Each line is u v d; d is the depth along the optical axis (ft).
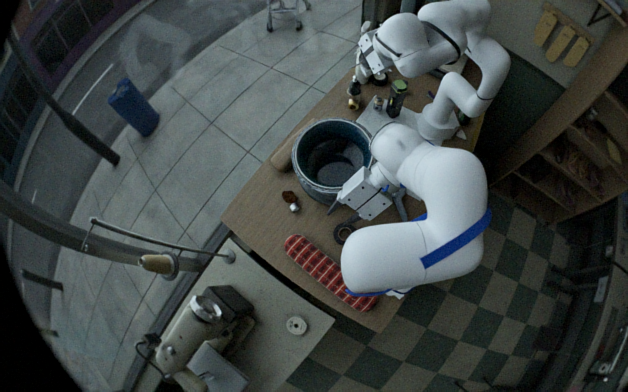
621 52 1.327
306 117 2.905
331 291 1.798
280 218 2.257
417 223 0.812
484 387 2.688
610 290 1.700
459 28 1.185
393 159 1.111
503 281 4.266
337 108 2.989
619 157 2.334
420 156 0.935
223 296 1.785
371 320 1.766
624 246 2.085
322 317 2.114
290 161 2.459
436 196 0.738
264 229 2.187
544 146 3.373
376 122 2.891
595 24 1.770
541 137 3.560
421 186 0.827
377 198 1.563
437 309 4.060
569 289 3.393
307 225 2.235
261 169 2.526
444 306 4.086
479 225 0.686
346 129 2.252
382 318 1.776
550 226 4.900
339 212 2.317
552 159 3.444
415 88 3.226
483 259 4.607
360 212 1.623
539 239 4.738
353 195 1.565
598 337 1.205
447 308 4.055
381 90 3.176
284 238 2.154
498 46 1.360
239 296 2.066
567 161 3.429
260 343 1.866
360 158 2.540
